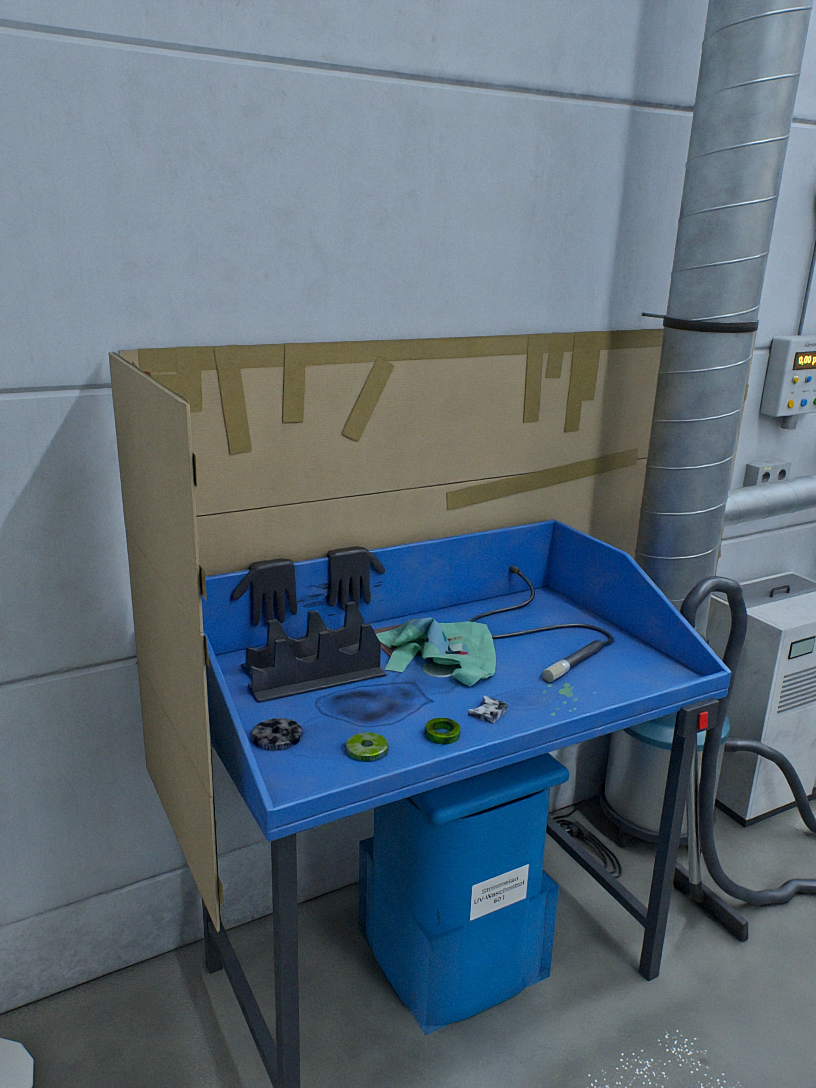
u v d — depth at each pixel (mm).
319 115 1801
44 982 2141
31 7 1513
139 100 1635
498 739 1650
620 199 2234
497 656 2057
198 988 2193
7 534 1764
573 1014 2152
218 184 1748
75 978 2181
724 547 2880
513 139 2033
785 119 1962
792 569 3100
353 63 1802
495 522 2350
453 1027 2106
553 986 2228
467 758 1618
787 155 2462
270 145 1773
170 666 1629
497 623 2230
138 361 1763
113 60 1595
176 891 2246
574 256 2221
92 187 1642
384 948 2217
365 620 2197
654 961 2236
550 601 2373
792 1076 2020
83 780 2019
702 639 1994
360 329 1996
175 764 1721
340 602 2142
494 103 1982
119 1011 2127
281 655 1853
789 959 2338
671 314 2165
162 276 1751
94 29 1567
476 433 2226
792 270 2619
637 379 2435
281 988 1630
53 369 1708
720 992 2229
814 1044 2101
